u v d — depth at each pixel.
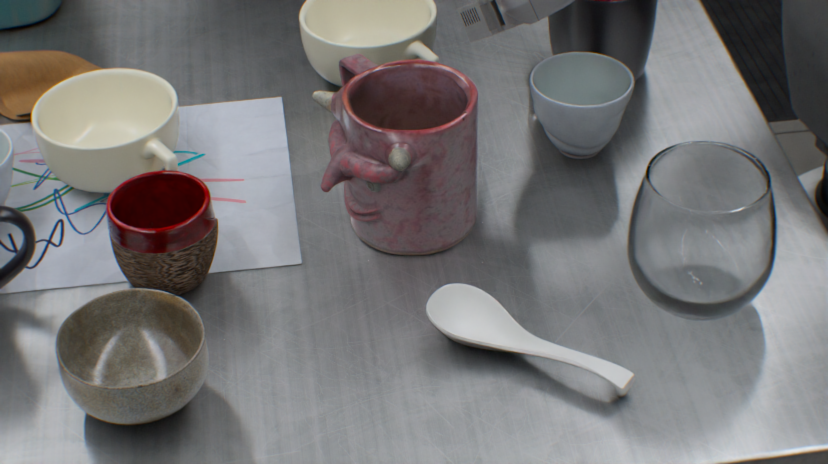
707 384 0.989
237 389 1.001
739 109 1.230
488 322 1.034
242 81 1.286
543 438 0.958
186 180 1.080
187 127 1.235
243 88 1.277
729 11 3.128
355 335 1.038
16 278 1.095
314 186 1.169
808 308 1.042
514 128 1.219
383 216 1.085
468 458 0.947
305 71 1.294
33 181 1.185
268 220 1.137
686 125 1.215
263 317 1.055
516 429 0.965
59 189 1.176
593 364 0.982
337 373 1.010
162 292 1.001
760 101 2.870
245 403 0.991
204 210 1.048
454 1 1.376
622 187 1.155
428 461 0.946
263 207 1.149
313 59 1.243
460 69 1.288
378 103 1.118
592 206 1.138
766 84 2.915
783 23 1.301
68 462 0.954
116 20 1.372
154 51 1.328
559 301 1.057
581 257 1.093
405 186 1.065
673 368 1.002
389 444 0.959
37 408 0.992
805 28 1.255
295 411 0.984
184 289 1.070
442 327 1.011
